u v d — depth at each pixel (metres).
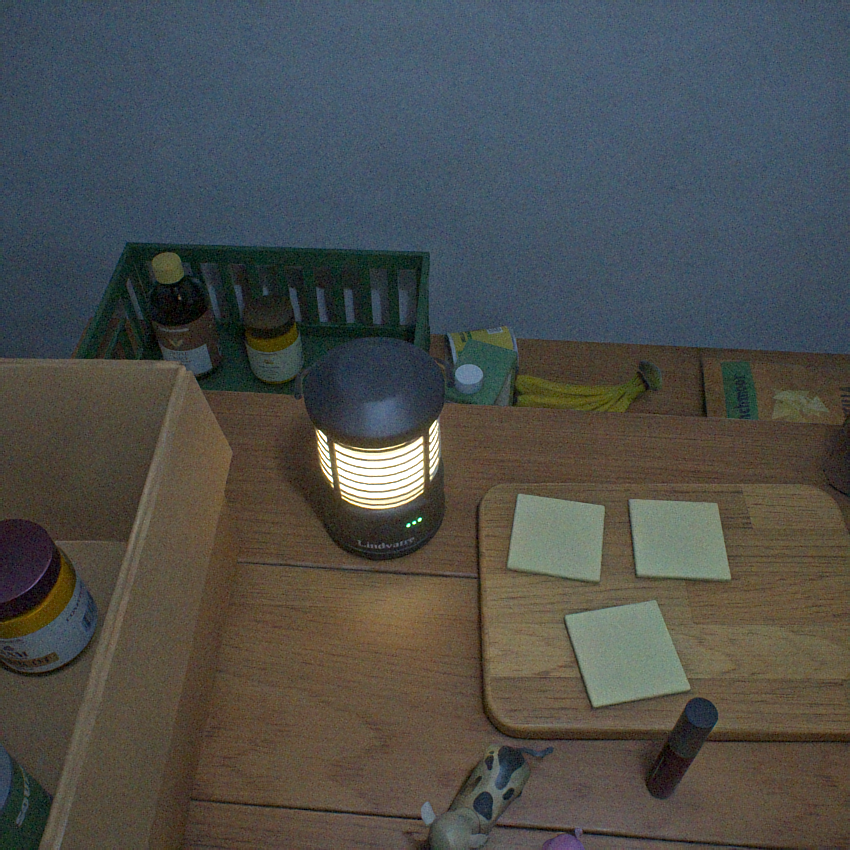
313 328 1.245
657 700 0.582
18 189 1.189
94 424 0.577
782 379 1.129
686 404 1.175
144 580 0.453
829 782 0.565
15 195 1.197
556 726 0.572
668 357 1.232
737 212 1.121
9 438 0.591
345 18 0.974
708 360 1.189
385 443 0.568
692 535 0.658
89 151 1.133
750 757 0.576
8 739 0.586
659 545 0.653
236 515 0.705
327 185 1.142
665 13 0.940
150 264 1.271
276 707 0.602
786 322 1.253
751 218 1.126
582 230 1.162
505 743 0.584
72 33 1.014
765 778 0.567
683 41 0.961
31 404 0.564
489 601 0.631
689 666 0.597
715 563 0.643
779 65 0.973
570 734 0.576
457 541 0.687
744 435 0.752
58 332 1.395
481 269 1.226
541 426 0.761
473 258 1.213
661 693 0.580
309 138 1.092
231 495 0.718
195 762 0.572
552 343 1.253
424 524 0.661
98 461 0.607
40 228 1.237
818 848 0.540
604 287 1.232
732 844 0.544
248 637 0.636
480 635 0.635
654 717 0.575
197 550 0.523
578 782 0.567
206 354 1.166
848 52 0.955
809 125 1.023
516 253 1.200
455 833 0.472
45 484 0.630
